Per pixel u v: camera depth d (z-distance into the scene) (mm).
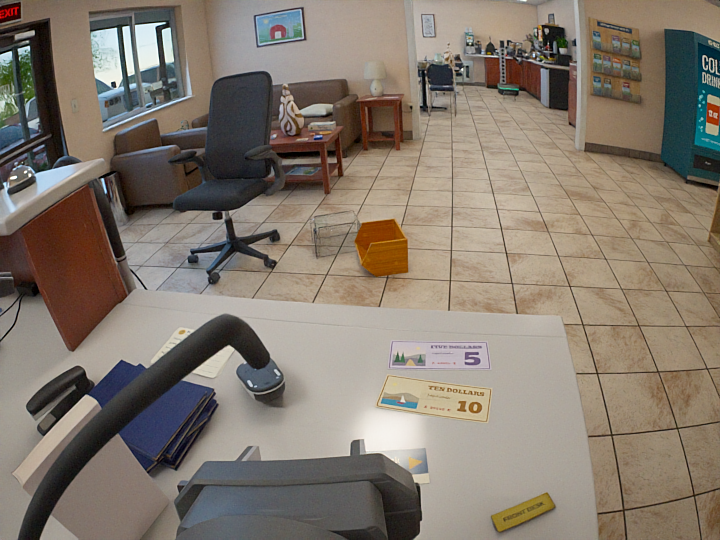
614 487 1032
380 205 3137
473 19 9053
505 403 536
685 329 1598
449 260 2374
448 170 3763
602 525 925
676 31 2821
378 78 4531
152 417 501
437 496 427
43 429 503
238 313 774
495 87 9506
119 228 3323
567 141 4738
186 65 4305
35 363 660
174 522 404
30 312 829
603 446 1189
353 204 3195
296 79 4728
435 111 6538
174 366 66
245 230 2962
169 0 3641
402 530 171
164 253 2778
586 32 3572
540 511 377
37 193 600
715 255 2145
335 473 176
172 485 452
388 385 591
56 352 691
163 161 3158
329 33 4336
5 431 495
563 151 4307
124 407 64
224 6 4318
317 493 162
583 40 3632
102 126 3165
